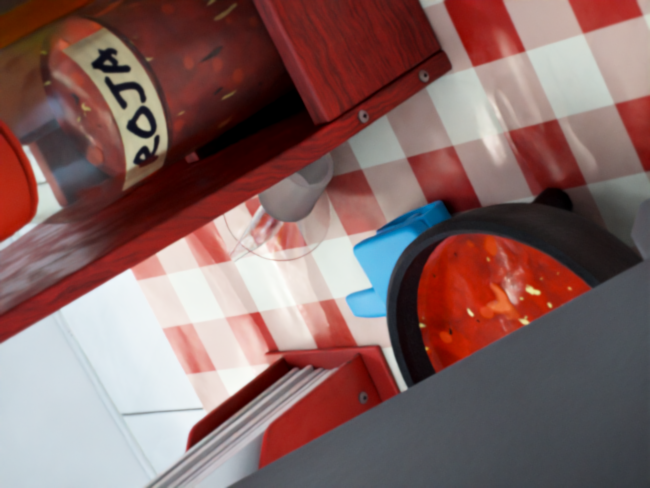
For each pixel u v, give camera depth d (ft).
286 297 2.357
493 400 0.246
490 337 1.878
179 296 2.526
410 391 0.266
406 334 1.926
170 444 7.547
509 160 1.958
